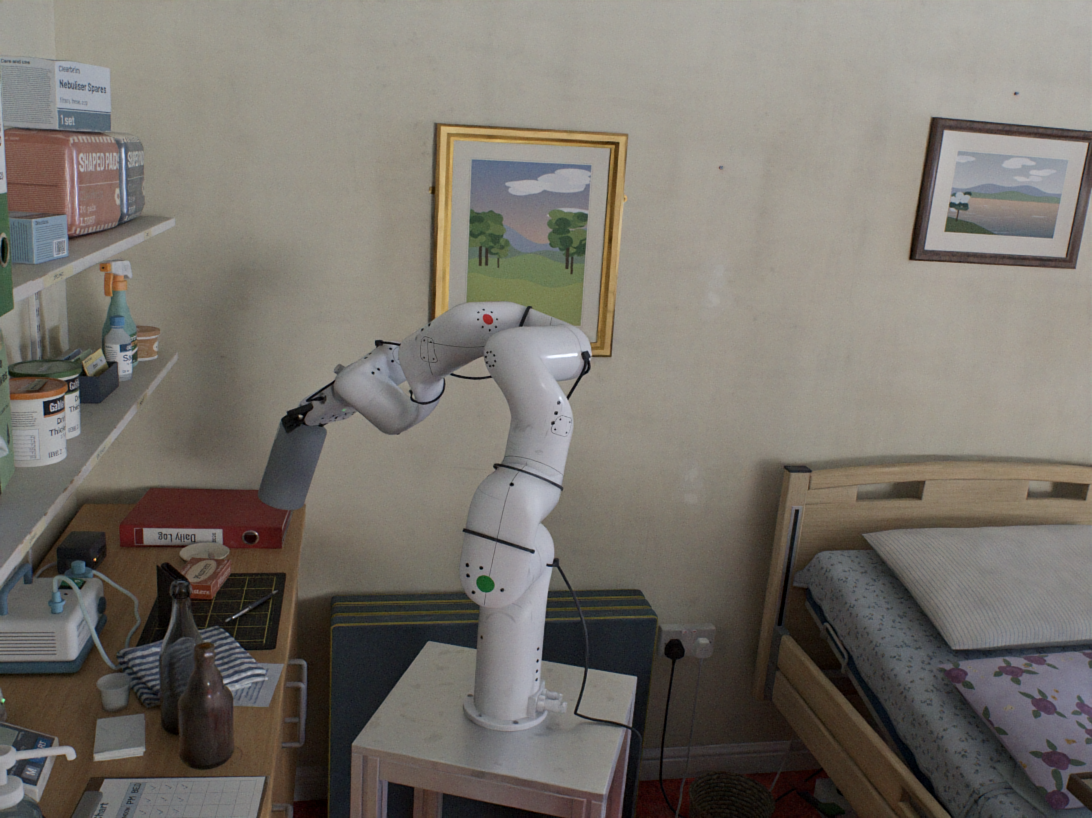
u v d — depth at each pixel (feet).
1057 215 8.003
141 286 6.871
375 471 7.547
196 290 6.947
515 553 4.165
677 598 8.337
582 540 8.026
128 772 4.183
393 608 7.477
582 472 7.865
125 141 5.719
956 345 8.179
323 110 6.781
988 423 8.441
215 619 5.547
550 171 7.153
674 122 7.249
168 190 6.735
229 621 5.536
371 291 7.175
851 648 7.251
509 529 4.136
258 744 4.446
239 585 5.987
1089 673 6.376
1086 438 8.672
